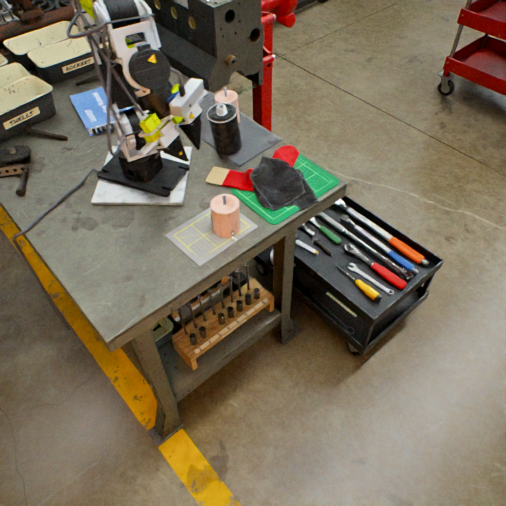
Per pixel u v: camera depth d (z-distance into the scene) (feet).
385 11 12.436
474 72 8.965
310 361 5.928
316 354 5.990
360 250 5.750
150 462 5.181
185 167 4.037
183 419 5.483
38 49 5.115
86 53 5.079
